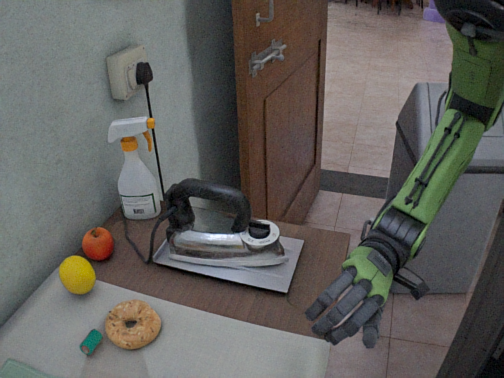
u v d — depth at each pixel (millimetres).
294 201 1851
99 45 814
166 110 1117
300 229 830
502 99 619
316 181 2199
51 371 547
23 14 618
